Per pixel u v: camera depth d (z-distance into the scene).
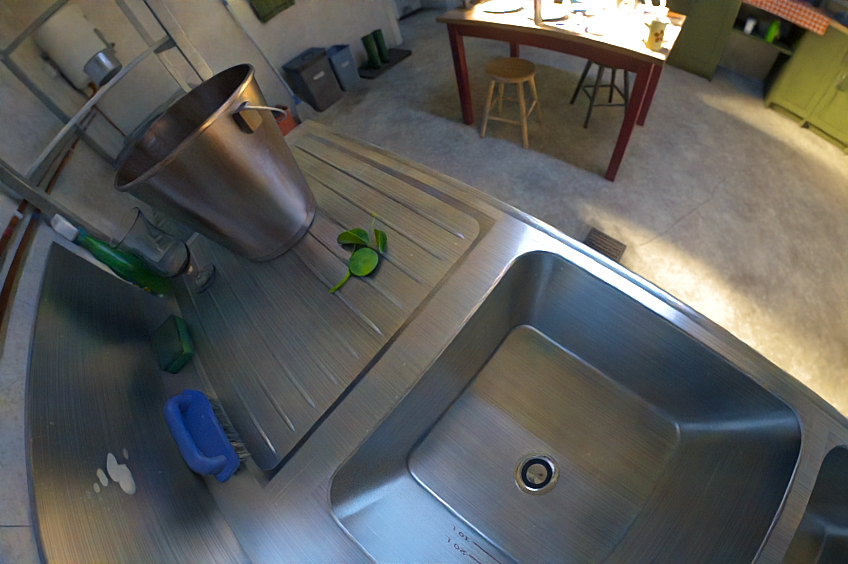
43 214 0.372
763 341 0.884
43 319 0.242
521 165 1.653
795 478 0.160
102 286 0.425
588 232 1.355
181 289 0.516
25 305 0.233
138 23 0.670
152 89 1.540
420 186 0.491
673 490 0.350
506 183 1.608
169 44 0.490
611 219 1.360
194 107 0.396
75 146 0.661
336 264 0.453
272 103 2.384
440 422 0.563
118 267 0.406
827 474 0.182
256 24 1.853
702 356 0.286
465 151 1.804
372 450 0.353
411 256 0.430
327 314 0.412
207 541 0.228
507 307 0.496
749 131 1.432
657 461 0.423
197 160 0.277
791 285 0.936
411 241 0.441
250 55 1.979
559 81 2.028
